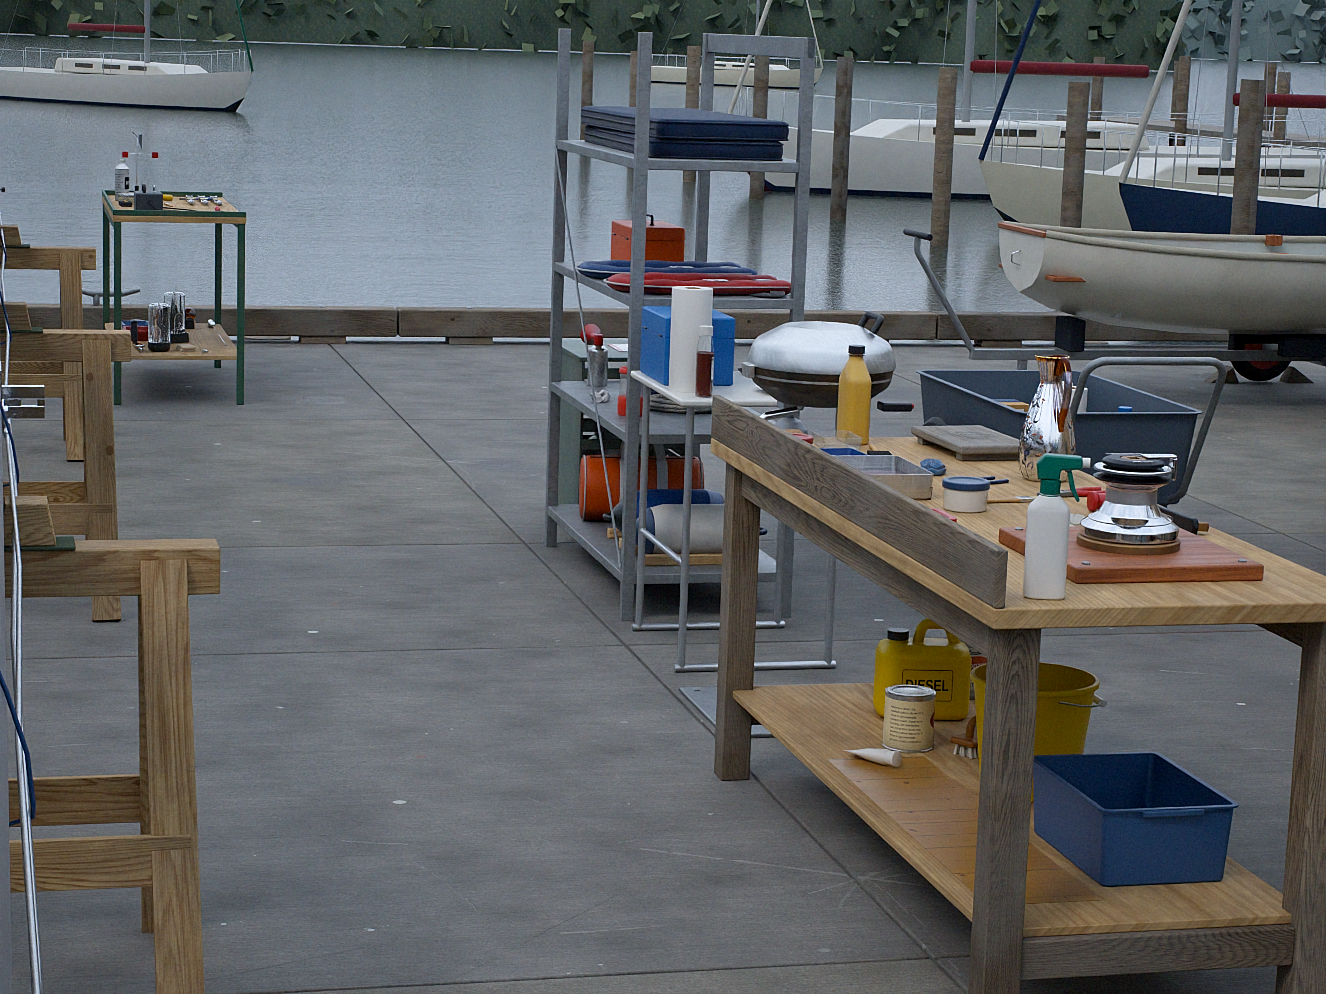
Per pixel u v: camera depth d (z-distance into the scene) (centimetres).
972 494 532.0
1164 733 682.0
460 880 546.2
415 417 1177.6
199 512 937.1
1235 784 637.1
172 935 459.5
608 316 1462.8
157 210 1173.4
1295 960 473.4
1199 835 488.2
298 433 1121.3
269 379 1283.6
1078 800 494.4
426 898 534.3
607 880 549.5
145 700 463.6
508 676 717.7
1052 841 508.5
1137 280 1255.4
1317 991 475.3
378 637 757.7
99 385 771.2
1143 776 522.8
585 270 825.9
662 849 571.5
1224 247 1379.3
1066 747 536.5
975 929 462.4
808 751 571.3
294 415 1171.2
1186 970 469.4
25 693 682.6
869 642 772.6
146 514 930.0
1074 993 493.6
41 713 663.9
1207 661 763.4
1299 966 473.5
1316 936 473.3
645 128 764.9
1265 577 478.6
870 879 556.0
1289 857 475.3
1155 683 735.0
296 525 919.4
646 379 750.1
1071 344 1292.6
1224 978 504.3
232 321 1414.5
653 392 856.8
